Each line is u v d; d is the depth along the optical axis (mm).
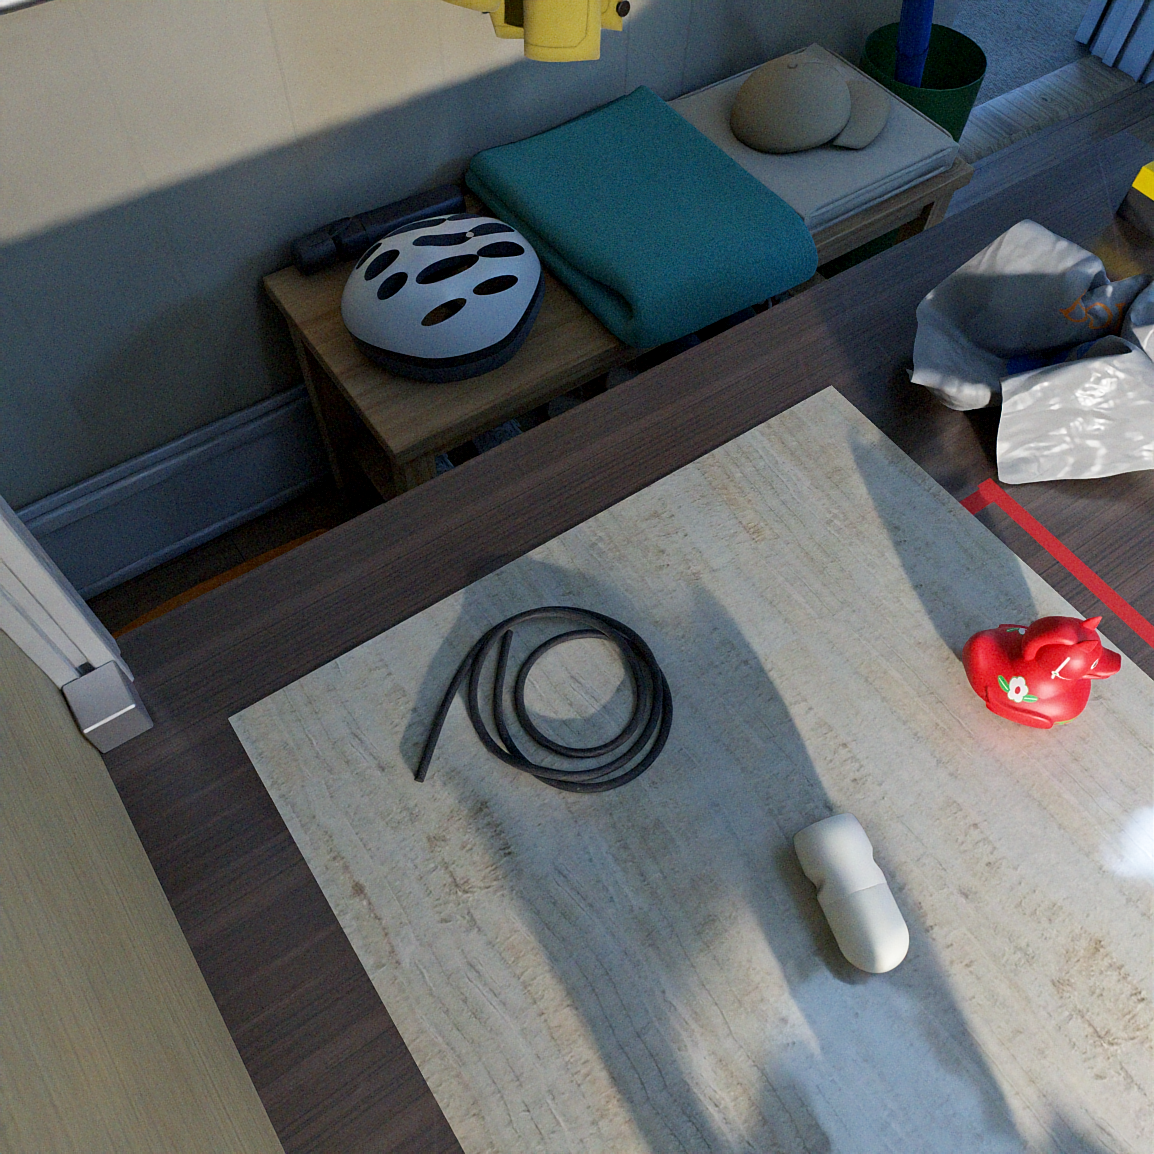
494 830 631
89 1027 353
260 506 1635
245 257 1295
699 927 602
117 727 638
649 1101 551
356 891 608
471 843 626
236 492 1585
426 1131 541
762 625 716
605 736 667
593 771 645
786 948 597
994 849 633
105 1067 346
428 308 1134
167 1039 438
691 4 1426
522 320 1209
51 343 1221
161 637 699
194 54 1072
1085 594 740
